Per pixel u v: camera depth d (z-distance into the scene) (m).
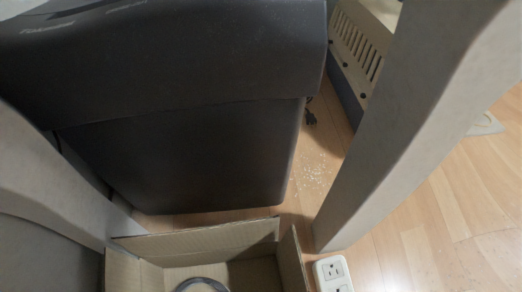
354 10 0.468
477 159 0.516
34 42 0.156
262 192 0.411
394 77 0.145
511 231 0.397
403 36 0.125
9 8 0.208
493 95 0.107
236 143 0.288
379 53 0.403
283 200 0.467
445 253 0.384
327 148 0.554
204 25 0.170
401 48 0.131
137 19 0.161
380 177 0.180
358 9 0.451
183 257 0.335
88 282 0.280
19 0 0.217
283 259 0.309
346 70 0.522
